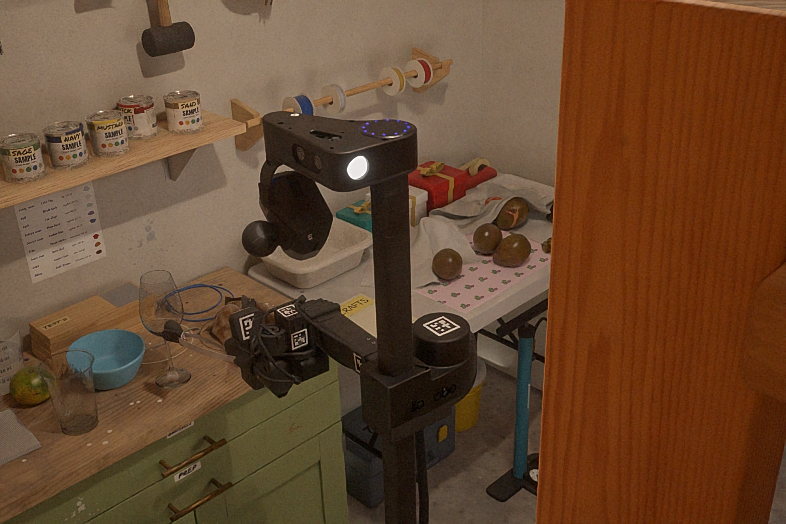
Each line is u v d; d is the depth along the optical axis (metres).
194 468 1.774
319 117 1.146
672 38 0.280
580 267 0.339
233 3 2.003
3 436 1.626
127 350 1.831
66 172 1.696
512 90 2.625
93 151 1.766
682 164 0.293
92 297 1.941
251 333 1.526
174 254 2.101
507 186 2.641
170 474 1.676
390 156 1.069
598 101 0.307
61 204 1.861
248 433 1.852
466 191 2.625
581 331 0.349
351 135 1.081
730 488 0.324
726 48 0.269
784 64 0.258
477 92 2.701
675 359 0.322
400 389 1.225
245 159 2.162
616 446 0.357
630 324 0.331
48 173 1.694
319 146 1.053
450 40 2.545
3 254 1.806
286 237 1.177
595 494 0.375
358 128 1.103
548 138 2.592
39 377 1.701
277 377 1.476
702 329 0.309
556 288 0.351
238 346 1.538
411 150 1.087
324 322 1.445
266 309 1.915
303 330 1.467
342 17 2.239
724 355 0.306
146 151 1.784
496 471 2.647
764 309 0.261
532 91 2.574
